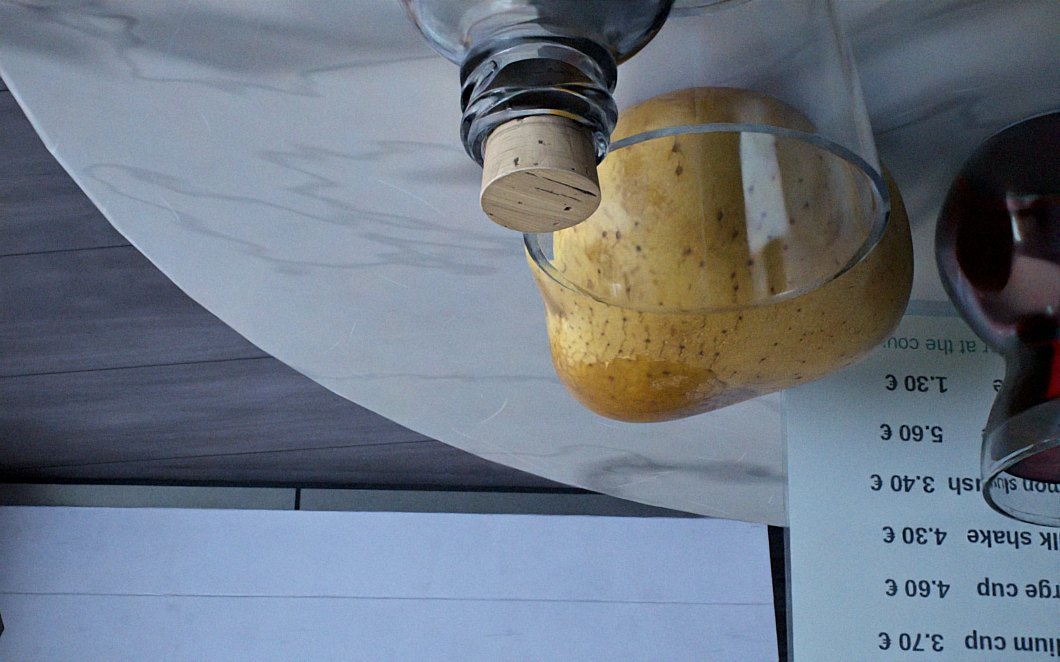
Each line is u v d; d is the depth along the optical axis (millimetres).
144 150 366
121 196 383
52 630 2278
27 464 2420
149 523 2361
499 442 514
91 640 2275
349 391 480
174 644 2280
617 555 2387
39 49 333
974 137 363
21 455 2389
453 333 447
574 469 534
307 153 367
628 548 2394
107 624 2287
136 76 341
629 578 2372
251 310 434
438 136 361
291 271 415
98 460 2408
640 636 2332
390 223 394
